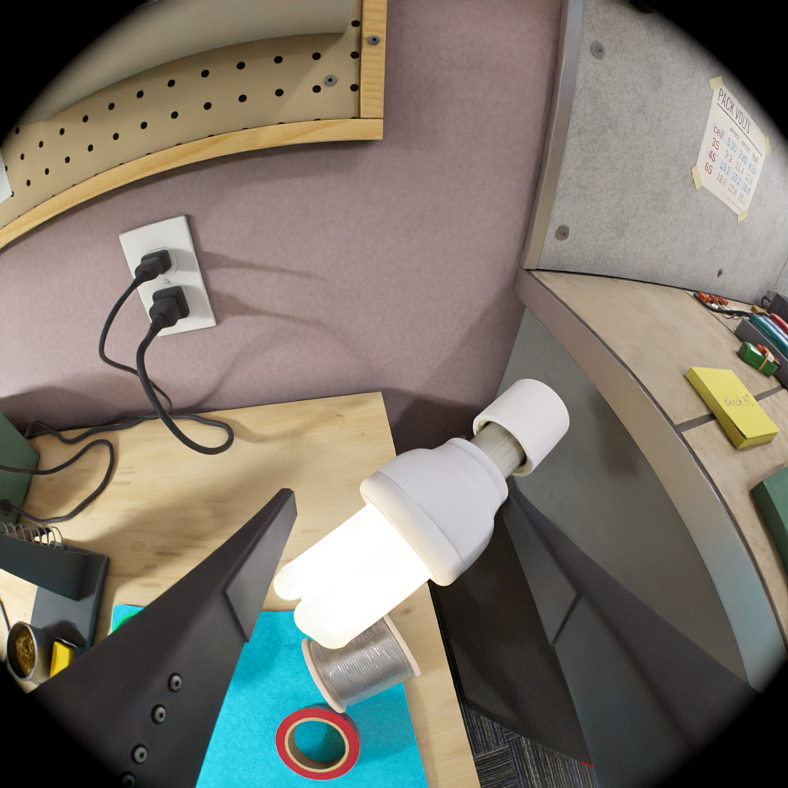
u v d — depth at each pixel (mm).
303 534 256
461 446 101
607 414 216
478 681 532
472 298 326
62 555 162
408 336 347
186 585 51
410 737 142
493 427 110
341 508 275
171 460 295
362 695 139
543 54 146
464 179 232
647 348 214
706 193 233
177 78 110
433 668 183
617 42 120
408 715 154
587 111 178
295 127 159
